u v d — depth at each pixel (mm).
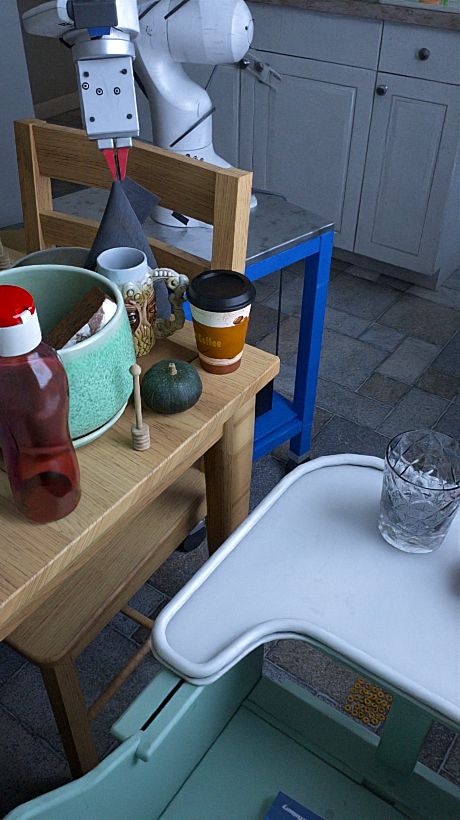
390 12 1993
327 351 2228
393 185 2310
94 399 706
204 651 608
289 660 1391
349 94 2234
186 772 684
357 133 2287
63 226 1088
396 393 2063
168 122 1213
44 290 813
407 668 597
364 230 2465
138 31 778
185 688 587
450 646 613
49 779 1208
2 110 2650
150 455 764
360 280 2587
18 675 1359
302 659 1393
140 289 833
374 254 2493
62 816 480
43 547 664
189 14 1099
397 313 2410
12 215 2903
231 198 883
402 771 689
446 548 699
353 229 2489
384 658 604
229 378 874
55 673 915
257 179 2618
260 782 689
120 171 823
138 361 895
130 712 570
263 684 770
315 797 679
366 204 2406
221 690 675
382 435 1918
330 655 649
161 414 818
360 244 2505
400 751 671
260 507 723
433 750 1254
